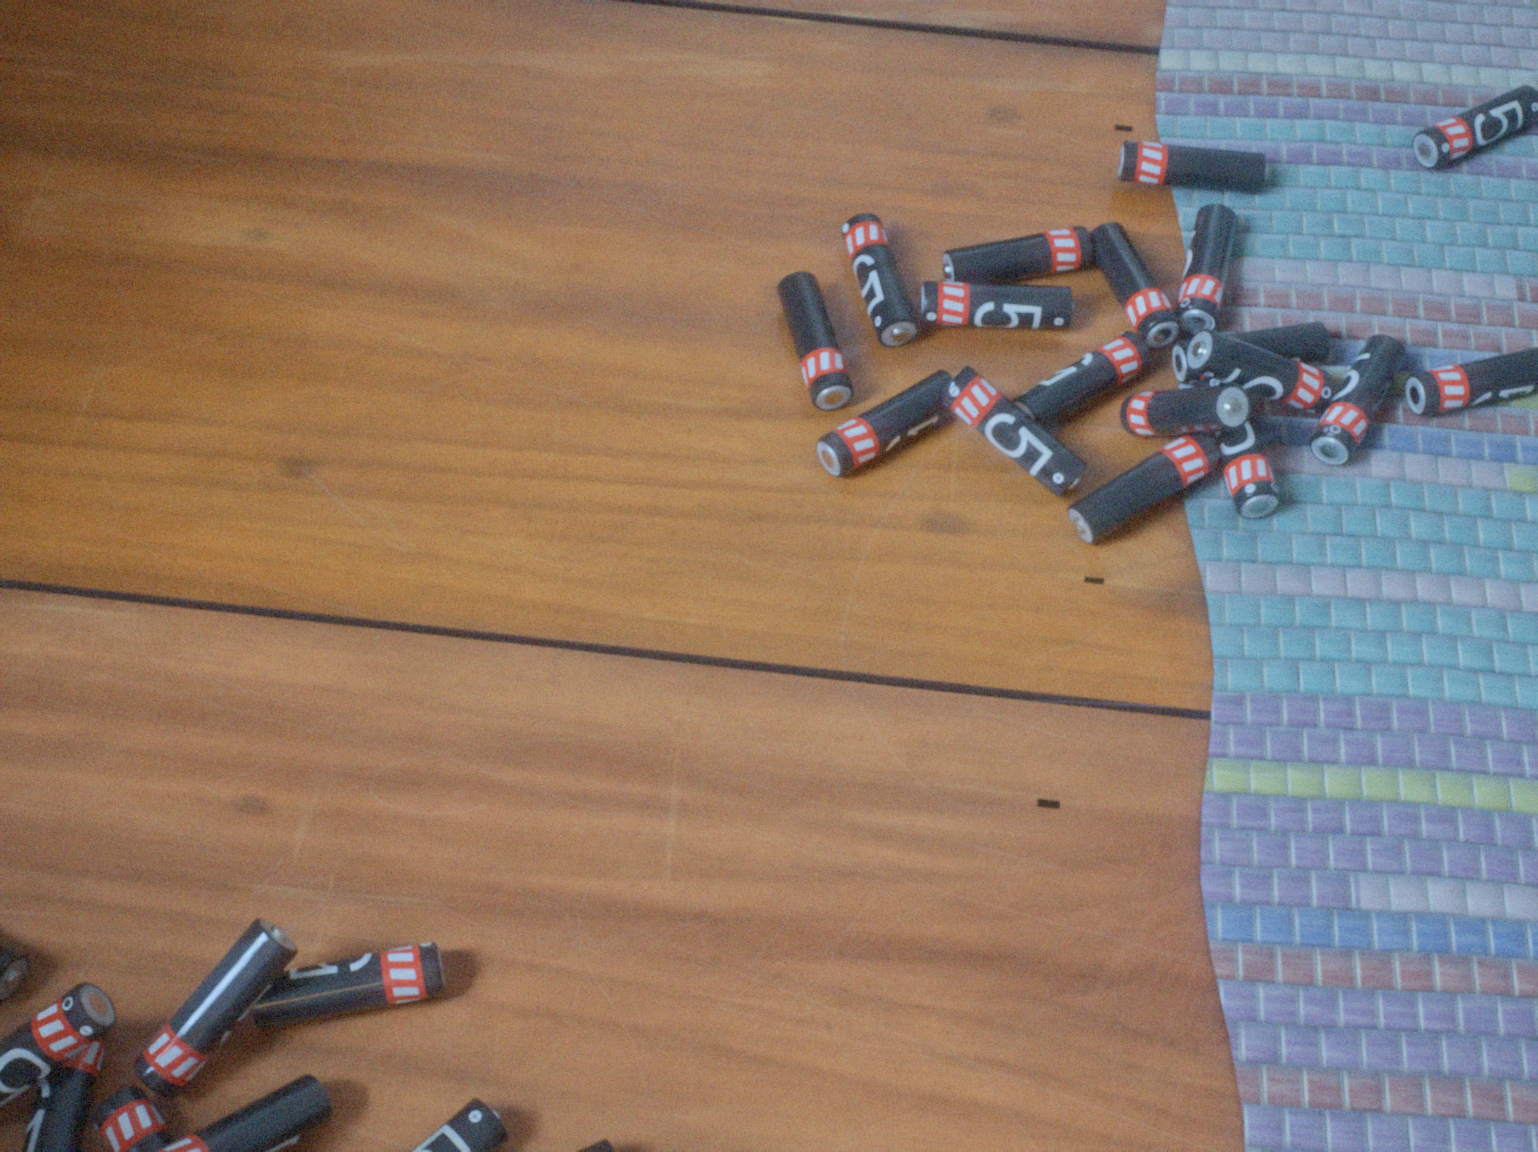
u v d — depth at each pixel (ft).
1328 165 2.483
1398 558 2.168
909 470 2.232
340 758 2.017
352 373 2.278
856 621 2.123
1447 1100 1.848
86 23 2.568
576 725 2.046
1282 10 2.637
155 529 2.155
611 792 2.007
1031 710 2.074
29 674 2.056
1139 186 2.478
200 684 2.057
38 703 2.039
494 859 1.963
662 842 1.979
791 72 2.564
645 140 2.491
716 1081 1.851
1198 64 2.584
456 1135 1.768
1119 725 2.068
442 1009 1.879
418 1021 1.872
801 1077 1.856
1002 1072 1.865
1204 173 2.427
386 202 2.420
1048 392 2.239
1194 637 2.127
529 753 2.027
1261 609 2.139
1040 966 1.923
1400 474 2.229
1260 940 1.936
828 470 2.220
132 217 2.393
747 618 2.121
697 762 2.028
